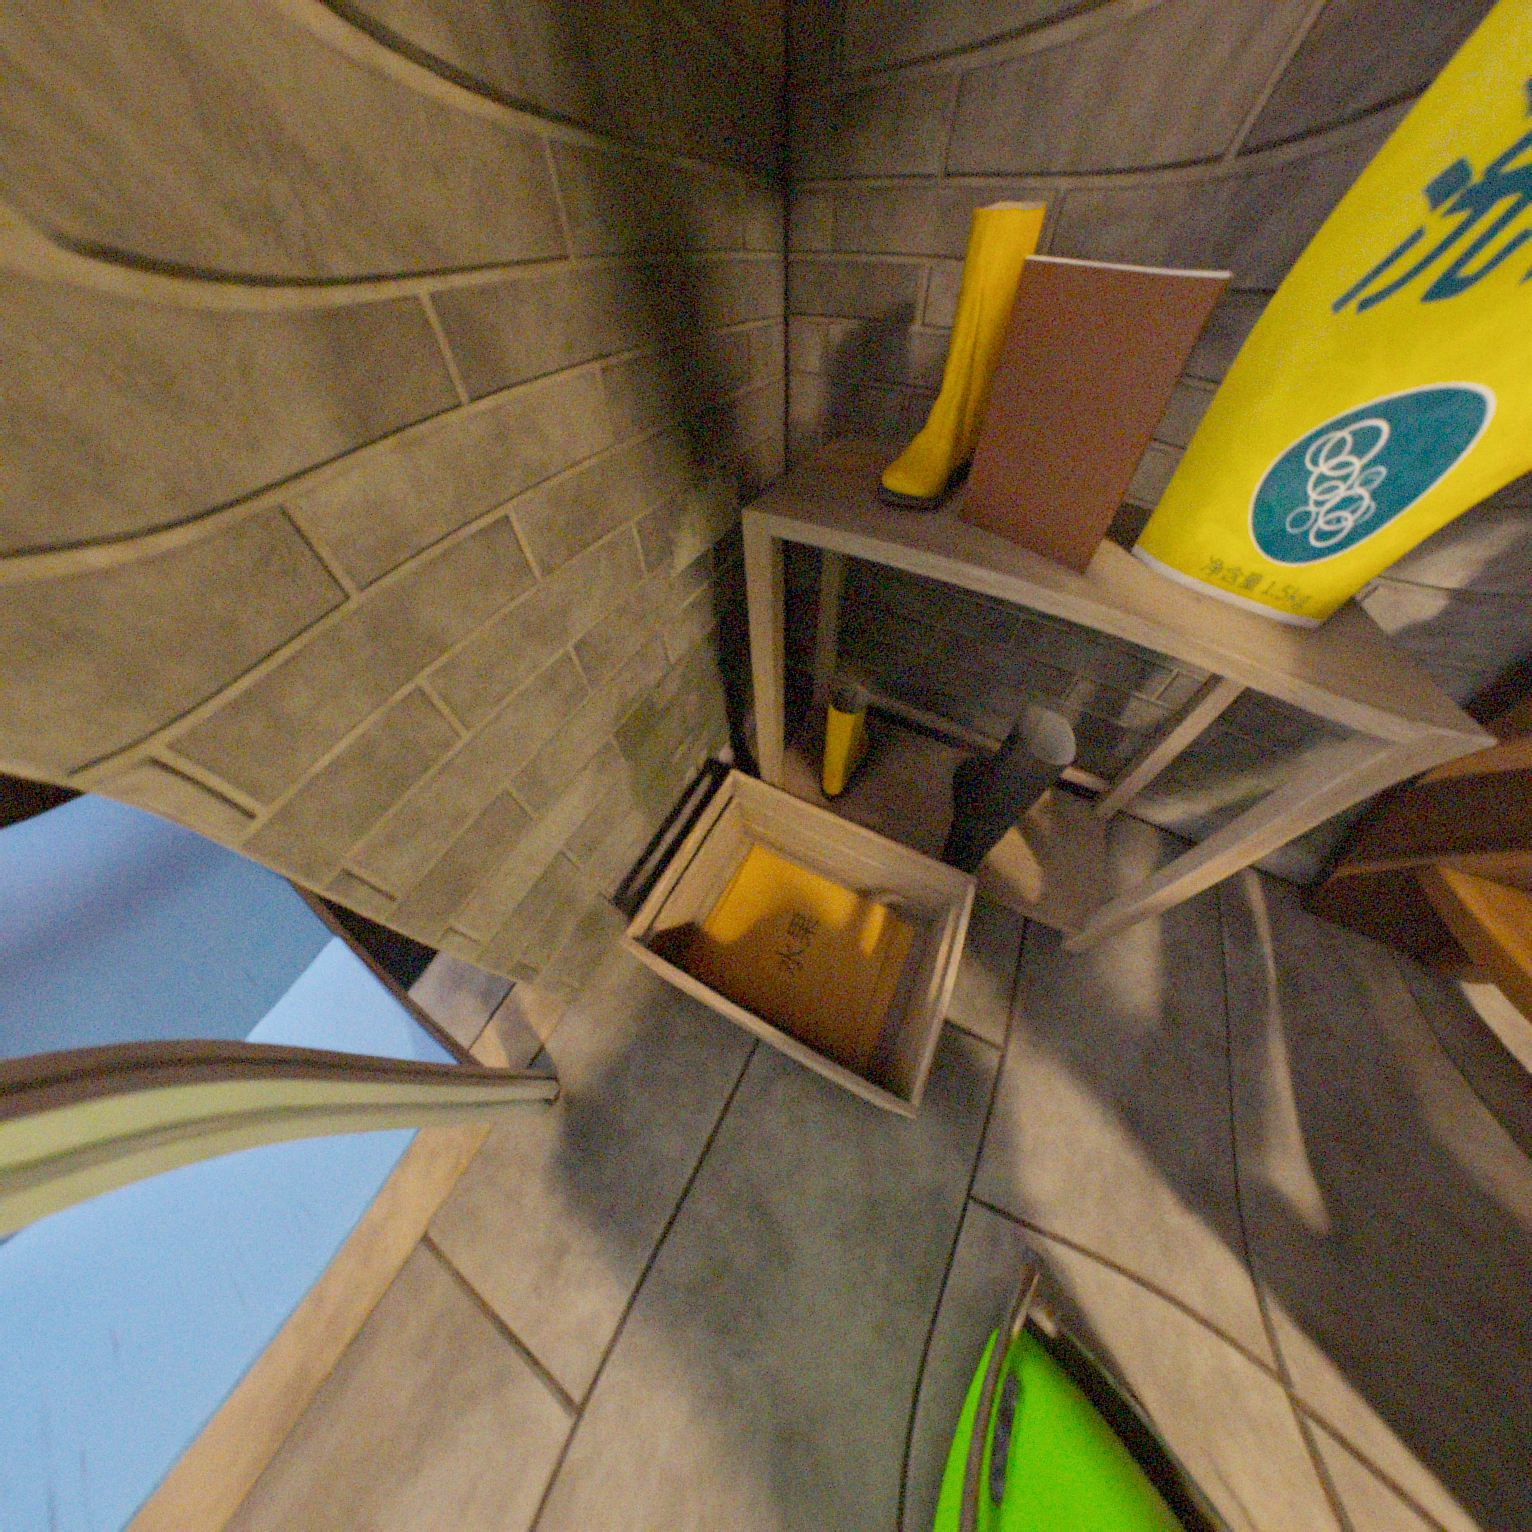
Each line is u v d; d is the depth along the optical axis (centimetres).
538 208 25.2
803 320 57.2
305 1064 26.9
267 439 18.6
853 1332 45.3
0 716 15.2
